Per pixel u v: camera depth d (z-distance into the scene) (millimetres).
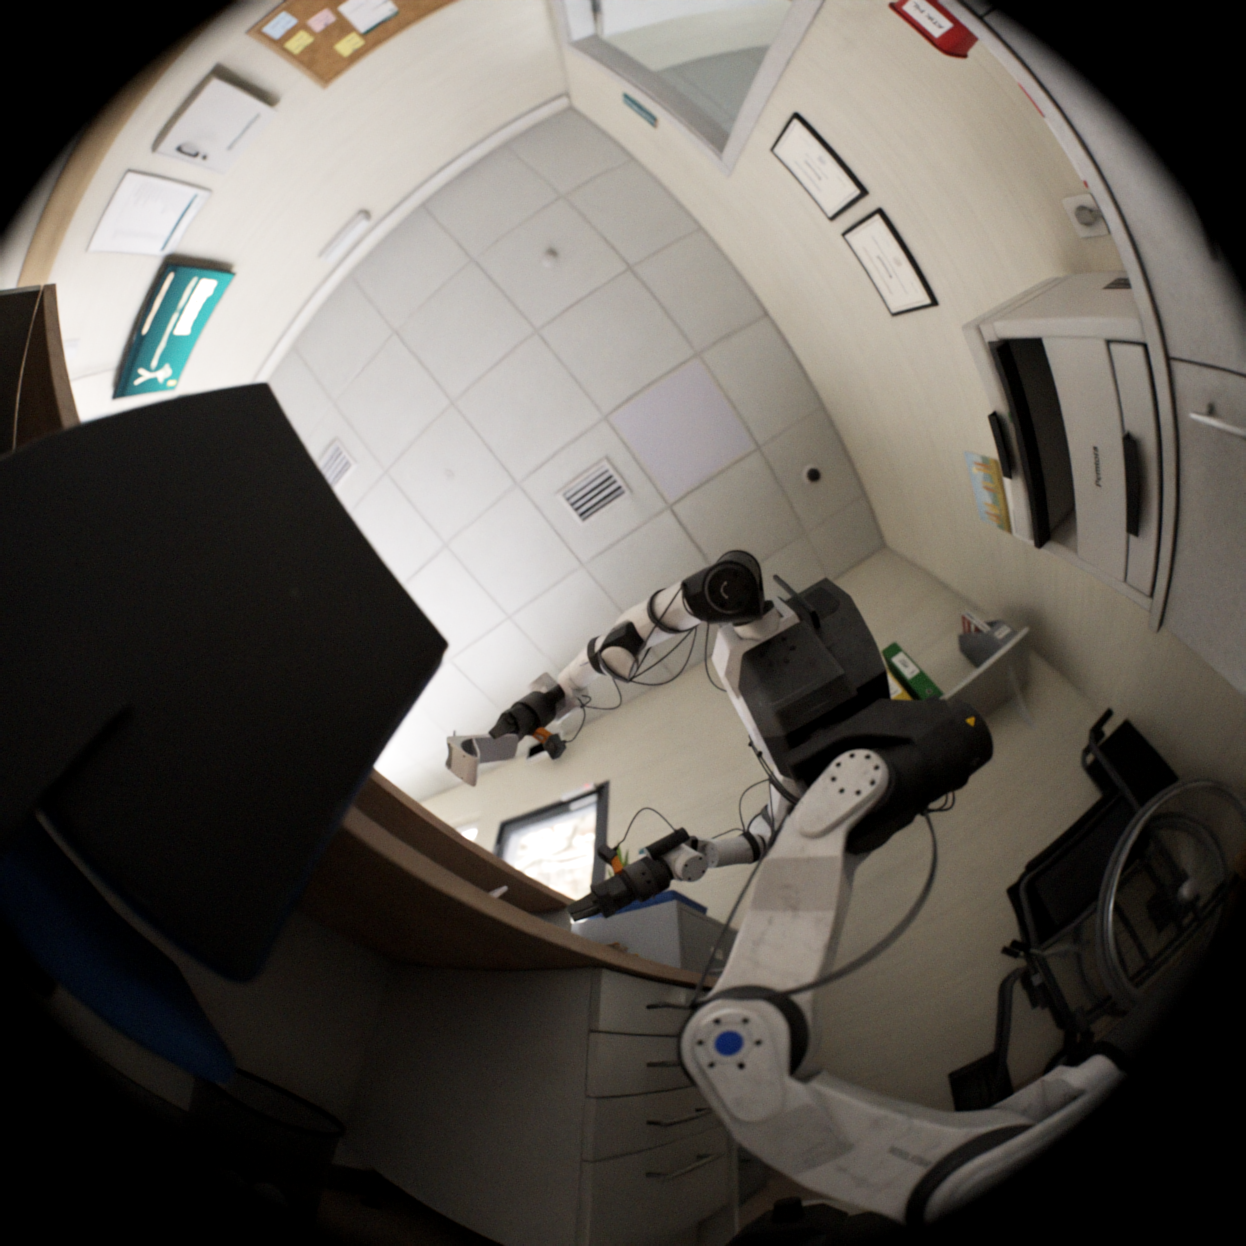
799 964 283
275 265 1063
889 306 873
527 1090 271
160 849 101
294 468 321
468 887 366
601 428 2016
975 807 861
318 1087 223
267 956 132
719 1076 181
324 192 870
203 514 215
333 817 229
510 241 1553
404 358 1835
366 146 761
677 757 2071
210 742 169
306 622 284
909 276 692
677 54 778
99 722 91
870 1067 407
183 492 198
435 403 1957
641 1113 244
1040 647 979
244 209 619
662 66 883
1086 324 154
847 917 897
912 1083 279
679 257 1586
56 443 77
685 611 736
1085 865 331
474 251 1571
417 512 2234
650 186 1388
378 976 567
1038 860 451
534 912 1059
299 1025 325
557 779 2552
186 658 174
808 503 2138
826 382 1689
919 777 385
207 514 218
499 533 2284
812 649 613
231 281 874
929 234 515
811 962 278
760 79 399
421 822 836
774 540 2246
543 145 1252
